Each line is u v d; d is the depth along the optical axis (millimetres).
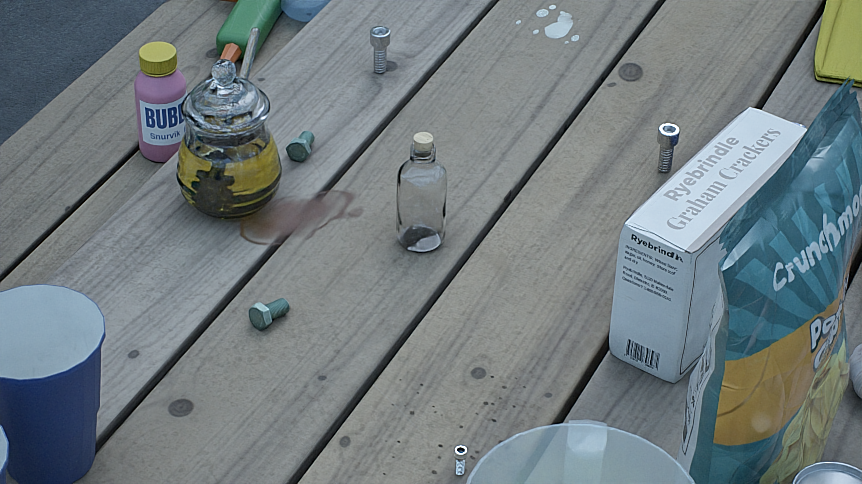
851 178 1196
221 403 1419
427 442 1392
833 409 1294
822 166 1182
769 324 1160
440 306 1508
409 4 1846
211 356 1458
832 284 1188
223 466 1369
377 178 1634
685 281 1382
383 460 1378
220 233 1572
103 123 2217
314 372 1447
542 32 1814
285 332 1481
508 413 1417
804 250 1165
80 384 1289
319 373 1446
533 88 1742
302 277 1531
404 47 1789
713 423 1190
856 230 1214
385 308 1505
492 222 1606
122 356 1456
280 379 1440
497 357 1464
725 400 1174
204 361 1453
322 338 1476
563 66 1770
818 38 1801
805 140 1180
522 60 1777
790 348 1177
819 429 1281
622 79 1756
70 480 1348
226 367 1449
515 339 1480
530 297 1519
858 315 1511
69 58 3089
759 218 1141
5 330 1339
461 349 1470
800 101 1735
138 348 1463
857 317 1509
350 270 1539
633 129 1696
